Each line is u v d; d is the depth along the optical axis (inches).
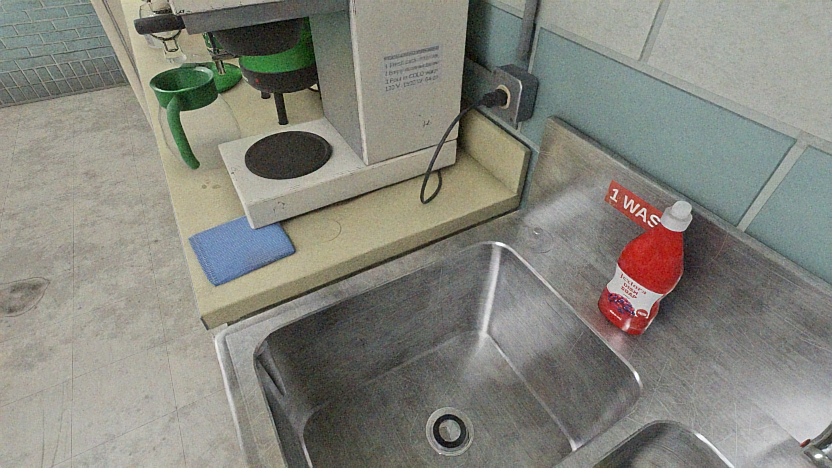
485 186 35.20
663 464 24.05
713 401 22.66
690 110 21.08
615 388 25.59
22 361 63.32
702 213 21.58
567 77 27.00
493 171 36.03
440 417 32.31
